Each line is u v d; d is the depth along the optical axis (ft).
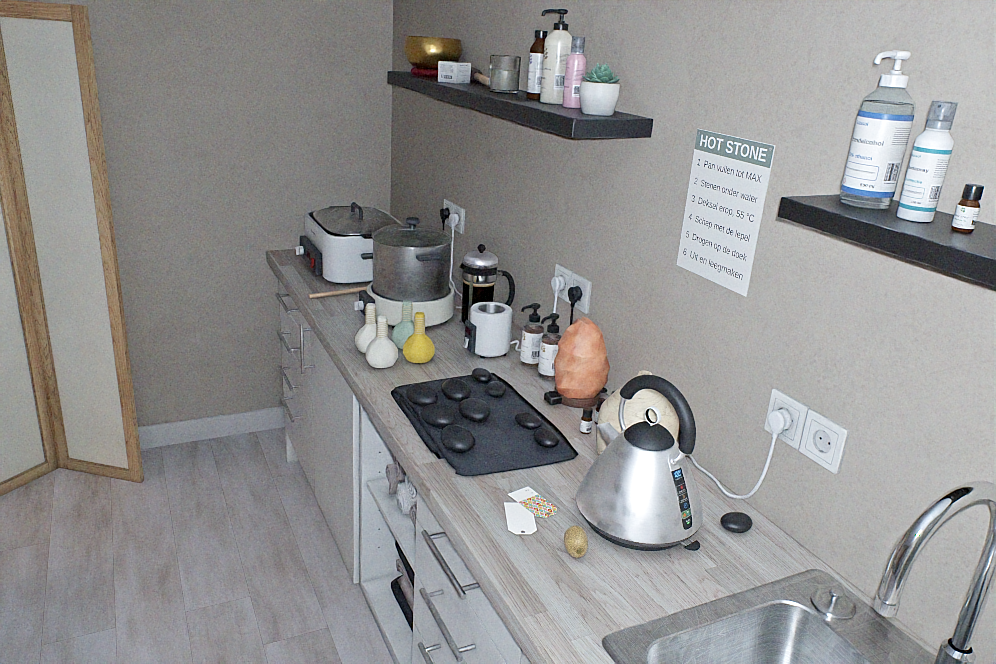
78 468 9.957
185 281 10.063
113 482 9.803
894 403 3.939
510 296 7.467
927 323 3.729
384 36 10.037
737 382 4.955
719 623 3.911
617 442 4.487
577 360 5.852
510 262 7.689
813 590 4.158
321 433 8.232
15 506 9.221
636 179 5.690
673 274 5.420
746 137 4.663
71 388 9.556
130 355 10.099
